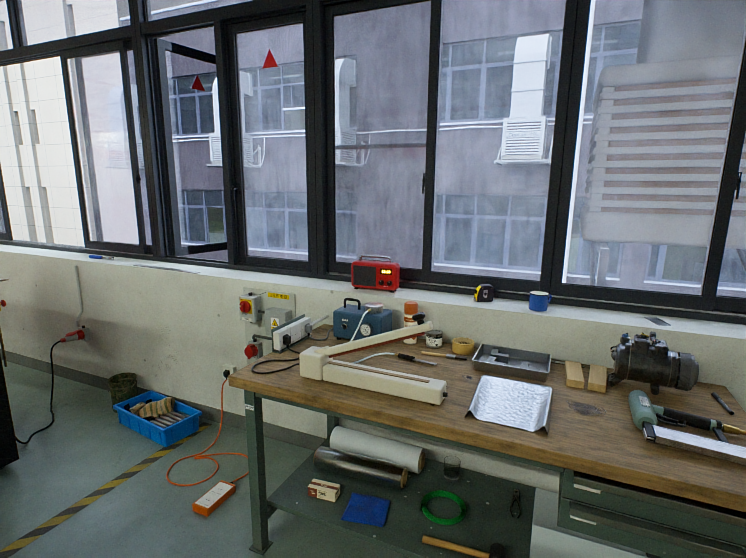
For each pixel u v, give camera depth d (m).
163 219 3.135
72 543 1.929
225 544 1.932
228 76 2.683
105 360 3.309
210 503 2.128
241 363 2.739
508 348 1.943
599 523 1.237
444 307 2.119
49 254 3.454
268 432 2.749
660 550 1.215
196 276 2.757
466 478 2.105
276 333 1.955
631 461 1.212
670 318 1.908
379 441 2.195
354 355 1.953
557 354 1.944
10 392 3.314
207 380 2.894
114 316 3.166
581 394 1.604
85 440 2.704
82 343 3.389
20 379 3.536
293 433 2.665
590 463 1.217
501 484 2.065
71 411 3.047
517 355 1.930
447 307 2.113
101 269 3.126
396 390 1.553
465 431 1.356
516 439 1.312
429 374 1.762
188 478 2.364
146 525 2.035
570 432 1.353
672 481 1.140
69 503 2.170
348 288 2.407
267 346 2.610
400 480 1.981
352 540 1.961
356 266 2.344
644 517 1.216
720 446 1.234
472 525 1.812
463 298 2.216
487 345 1.979
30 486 2.289
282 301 2.501
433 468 2.177
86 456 2.546
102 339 3.275
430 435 1.448
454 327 2.118
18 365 3.807
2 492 2.242
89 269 3.182
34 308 3.569
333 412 1.595
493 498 1.971
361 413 1.503
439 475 2.125
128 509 2.134
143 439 2.721
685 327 1.785
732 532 1.134
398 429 1.495
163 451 2.598
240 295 2.637
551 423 1.404
